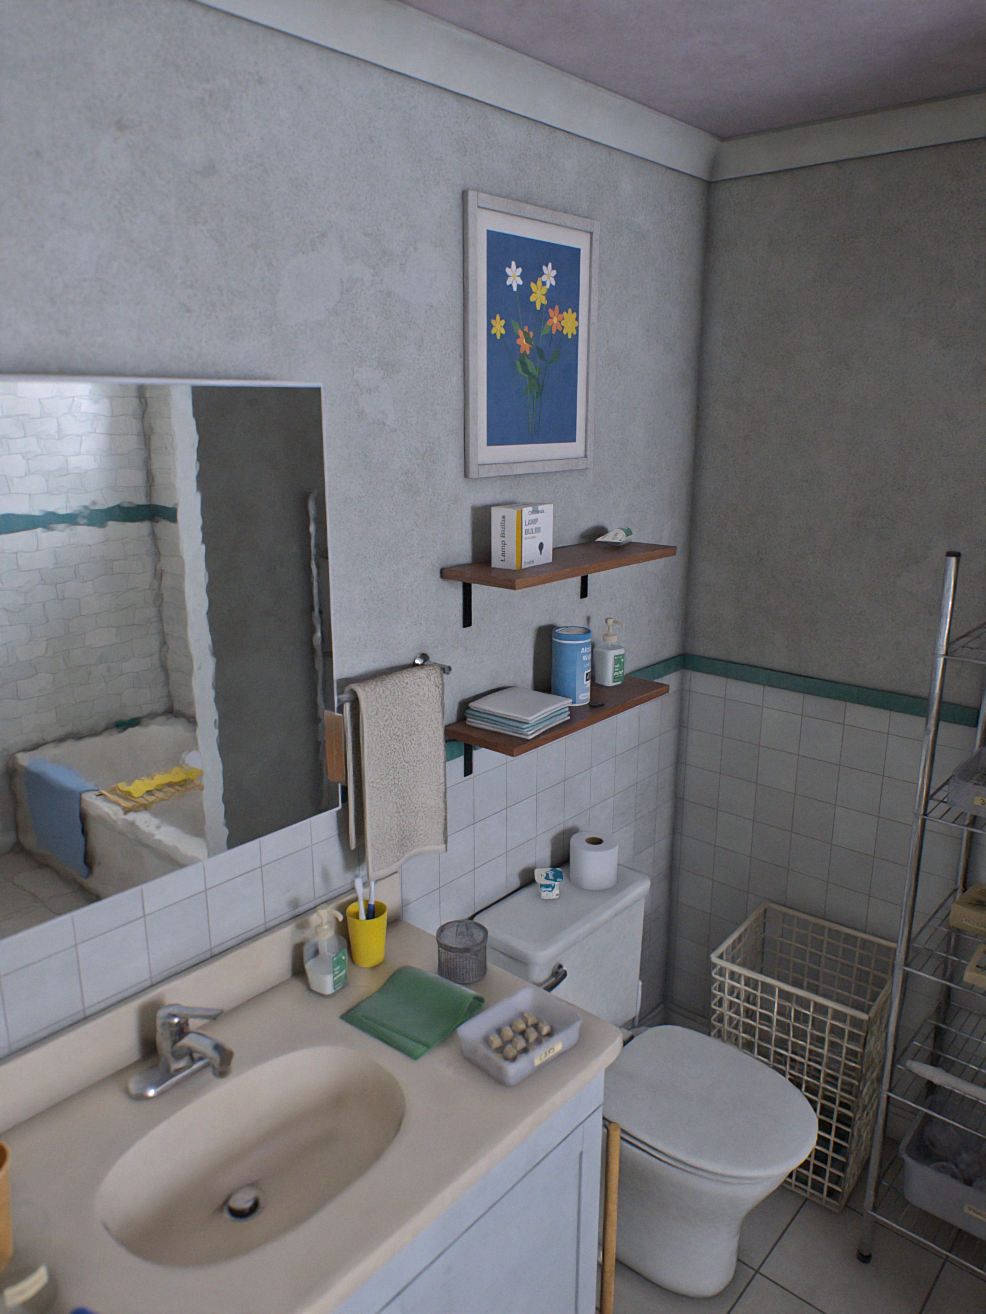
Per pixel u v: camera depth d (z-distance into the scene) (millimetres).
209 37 1307
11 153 1146
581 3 1466
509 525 1792
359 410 1617
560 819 2300
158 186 1289
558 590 2135
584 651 2013
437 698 1759
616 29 1567
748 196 2258
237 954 1590
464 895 2066
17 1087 1334
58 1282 1102
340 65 1472
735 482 2422
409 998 1606
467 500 1858
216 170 1348
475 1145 1308
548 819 2261
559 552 2021
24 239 1174
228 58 1333
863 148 2065
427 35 1548
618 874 2262
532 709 1864
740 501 2423
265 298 1443
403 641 1792
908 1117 2442
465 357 1779
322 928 1627
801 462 2300
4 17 1116
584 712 1995
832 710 2370
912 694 2234
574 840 2216
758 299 2291
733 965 2262
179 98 1290
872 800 2348
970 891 2116
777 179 2206
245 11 1332
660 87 1853
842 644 2321
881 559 2220
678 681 2627
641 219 2131
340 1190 1398
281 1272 1116
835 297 2173
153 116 1268
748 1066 2088
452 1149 1301
